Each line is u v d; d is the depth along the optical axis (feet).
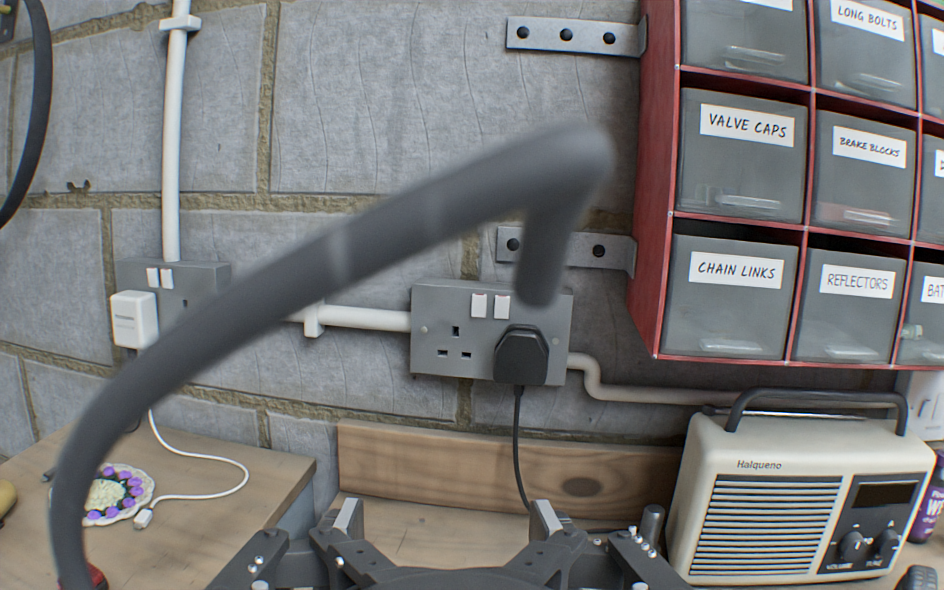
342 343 1.989
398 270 1.908
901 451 1.293
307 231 1.928
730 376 1.814
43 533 1.319
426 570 0.541
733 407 1.502
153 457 1.909
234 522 1.607
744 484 1.378
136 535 1.441
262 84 1.851
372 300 1.942
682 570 1.476
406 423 2.014
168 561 1.361
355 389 2.016
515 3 1.684
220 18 1.824
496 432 1.971
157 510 1.591
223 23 1.826
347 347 1.989
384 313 1.871
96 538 1.376
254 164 1.910
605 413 1.902
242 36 1.826
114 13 1.876
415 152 1.825
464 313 1.778
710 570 1.451
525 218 0.166
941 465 1.449
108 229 2.056
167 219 1.912
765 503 1.377
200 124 1.911
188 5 1.776
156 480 1.761
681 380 1.842
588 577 0.600
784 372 1.782
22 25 1.951
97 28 1.899
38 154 1.858
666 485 1.843
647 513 1.591
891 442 1.354
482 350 1.793
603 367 1.873
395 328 1.864
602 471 1.865
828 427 1.498
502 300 1.730
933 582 1.004
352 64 1.796
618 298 1.822
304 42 1.802
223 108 1.887
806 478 1.341
